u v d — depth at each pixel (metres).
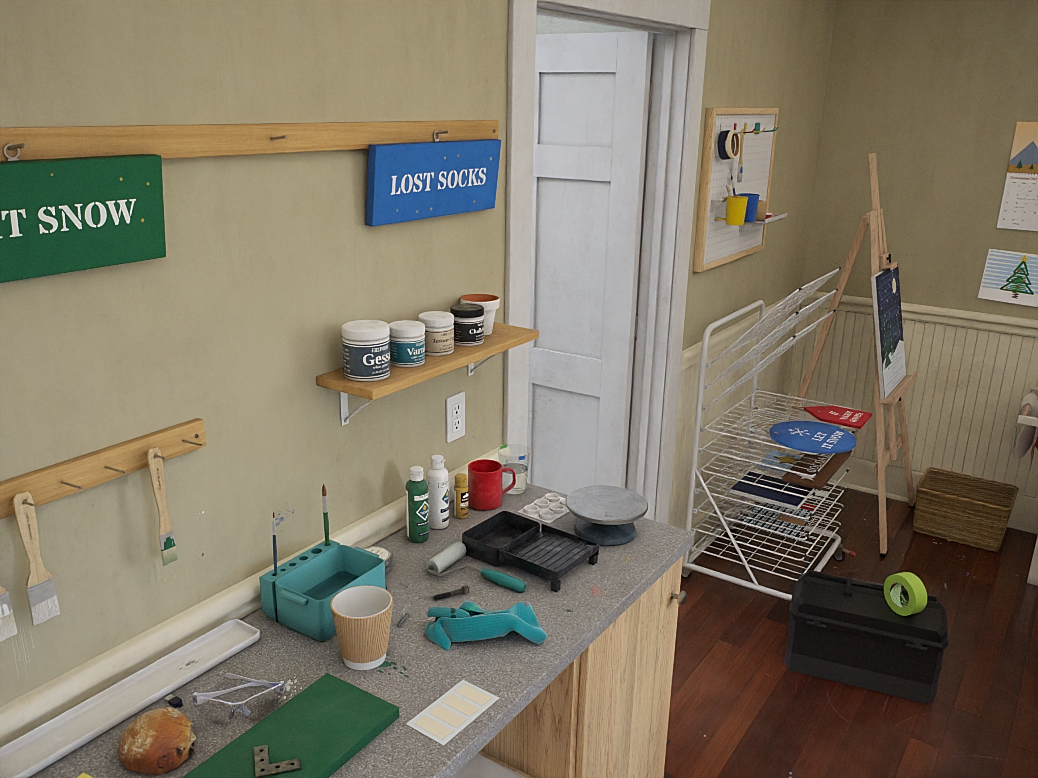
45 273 1.186
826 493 3.311
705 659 2.992
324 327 1.670
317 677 1.441
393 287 1.810
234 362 1.510
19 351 1.203
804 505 3.209
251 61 1.420
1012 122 3.584
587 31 3.022
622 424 3.172
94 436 1.320
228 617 1.596
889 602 2.817
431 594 1.687
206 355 1.459
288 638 1.543
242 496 1.584
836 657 2.859
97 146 1.218
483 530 1.888
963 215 3.772
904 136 3.823
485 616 1.518
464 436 2.129
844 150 3.977
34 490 1.240
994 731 2.670
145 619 1.462
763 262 3.713
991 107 3.612
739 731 2.652
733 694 2.818
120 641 1.429
